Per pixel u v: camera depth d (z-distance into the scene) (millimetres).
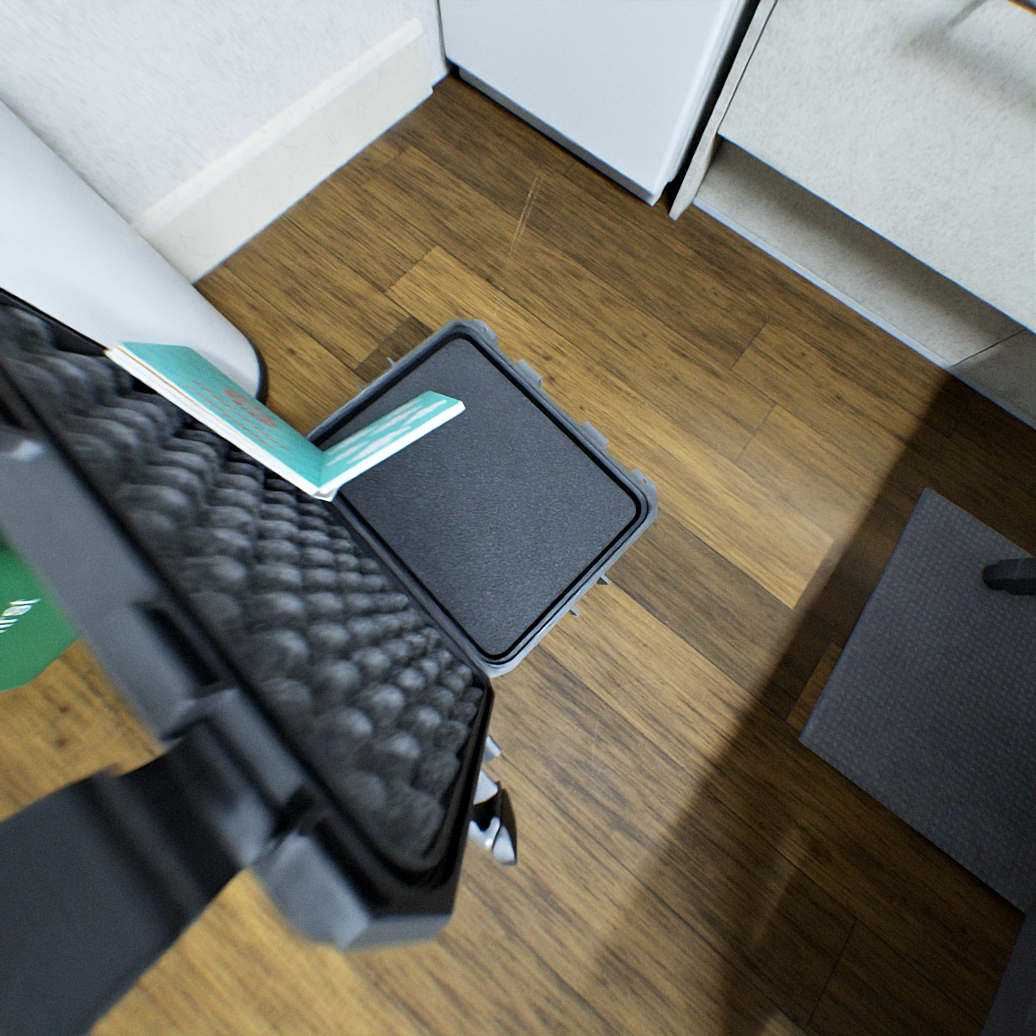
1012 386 670
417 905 129
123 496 191
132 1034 456
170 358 321
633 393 675
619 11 552
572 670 568
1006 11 391
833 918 513
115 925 84
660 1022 480
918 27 429
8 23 411
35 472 149
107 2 450
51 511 158
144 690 146
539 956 490
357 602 309
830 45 478
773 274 745
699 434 663
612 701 561
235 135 616
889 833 539
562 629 581
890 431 680
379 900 123
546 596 472
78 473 160
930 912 520
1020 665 595
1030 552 641
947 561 625
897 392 699
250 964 475
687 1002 486
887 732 563
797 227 696
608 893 508
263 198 688
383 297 696
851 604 608
